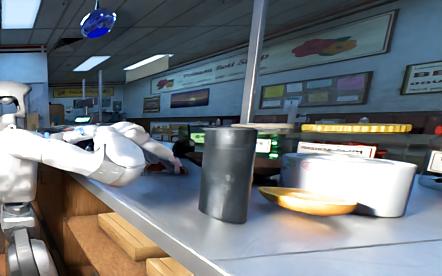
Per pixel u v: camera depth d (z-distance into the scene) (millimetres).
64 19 2492
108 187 369
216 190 239
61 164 258
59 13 2344
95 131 356
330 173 253
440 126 294
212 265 170
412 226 212
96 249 561
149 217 254
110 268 489
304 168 274
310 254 178
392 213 229
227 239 204
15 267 367
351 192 242
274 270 162
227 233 214
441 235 196
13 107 5194
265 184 350
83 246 577
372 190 232
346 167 243
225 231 218
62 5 2182
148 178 411
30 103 5019
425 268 157
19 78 3346
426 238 192
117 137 286
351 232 206
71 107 6990
